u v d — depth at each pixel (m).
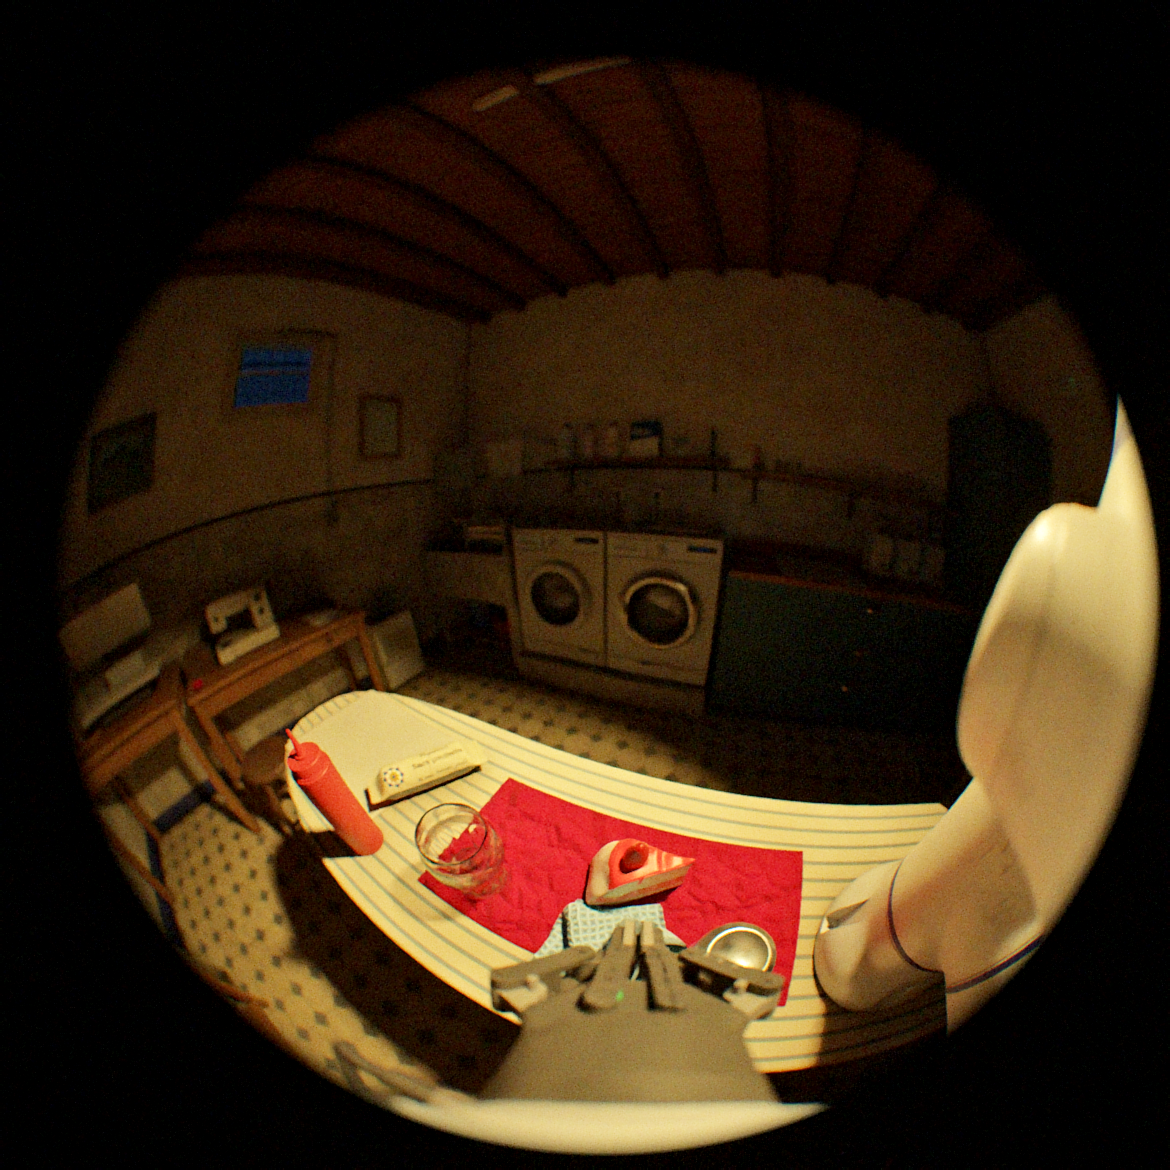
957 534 1.169
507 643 2.351
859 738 1.426
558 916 0.227
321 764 0.212
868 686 1.349
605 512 2.265
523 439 1.881
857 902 0.151
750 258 1.100
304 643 1.076
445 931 0.186
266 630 0.973
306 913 0.423
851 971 0.084
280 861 0.567
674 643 1.698
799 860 0.260
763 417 1.646
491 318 1.991
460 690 2.021
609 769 0.443
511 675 2.227
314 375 1.081
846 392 1.354
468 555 2.080
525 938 0.196
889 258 0.528
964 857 0.065
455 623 2.581
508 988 0.060
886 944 0.078
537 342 1.964
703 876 0.268
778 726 1.649
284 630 1.132
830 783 1.187
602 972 0.073
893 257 0.499
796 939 0.163
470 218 0.727
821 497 1.670
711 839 0.317
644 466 2.049
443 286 1.371
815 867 0.245
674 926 0.212
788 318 1.299
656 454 1.836
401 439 1.870
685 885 0.260
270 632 0.995
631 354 1.786
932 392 1.038
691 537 1.541
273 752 0.729
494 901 0.235
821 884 0.220
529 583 1.929
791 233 0.730
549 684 2.124
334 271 0.673
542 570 1.863
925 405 1.108
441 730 0.501
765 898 0.224
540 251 1.186
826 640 1.387
